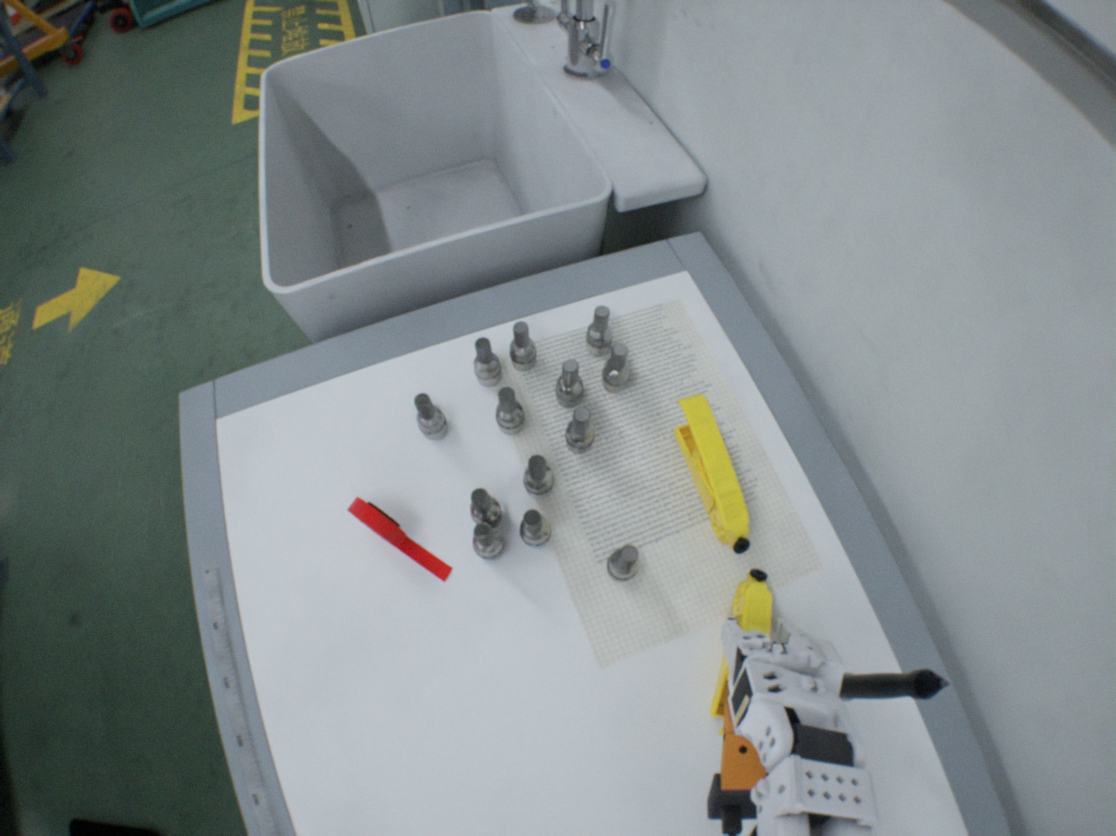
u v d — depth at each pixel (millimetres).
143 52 2490
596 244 654
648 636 418
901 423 436
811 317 519
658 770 370
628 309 561
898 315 403
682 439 481
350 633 414
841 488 475
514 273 639
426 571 440
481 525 401
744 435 499
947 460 392
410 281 581
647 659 410
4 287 1643
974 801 339
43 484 1278
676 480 479
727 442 495
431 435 482
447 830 346
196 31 2546
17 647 1051
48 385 1434
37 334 1530
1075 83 198
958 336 349
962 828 329
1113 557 251
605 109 658
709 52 511
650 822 351
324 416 502
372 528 405
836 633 416
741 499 436
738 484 438
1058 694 303
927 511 429
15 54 2065
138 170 1921
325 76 790
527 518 404
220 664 393
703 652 412
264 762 360
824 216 450
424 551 447
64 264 1682
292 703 384
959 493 386
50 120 2229
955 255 329
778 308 570
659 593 434
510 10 796
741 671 301
